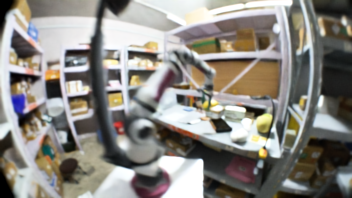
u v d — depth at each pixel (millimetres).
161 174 375
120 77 2472
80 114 1492
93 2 1106
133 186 301
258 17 800
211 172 756
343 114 218
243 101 982
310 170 291
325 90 430
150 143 296
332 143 304
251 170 632
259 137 634
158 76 328
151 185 306
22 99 293
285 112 681
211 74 592
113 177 358
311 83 279
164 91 337
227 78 1171
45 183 311
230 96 1066
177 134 1401
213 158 923
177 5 1781
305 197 279
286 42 619
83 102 1533
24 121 424
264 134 664
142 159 272
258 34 2199
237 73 1085
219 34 1425
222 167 794
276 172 412
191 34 1570
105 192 269
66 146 1203
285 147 717
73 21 1255
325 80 419
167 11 2007
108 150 268
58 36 1099
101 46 221
